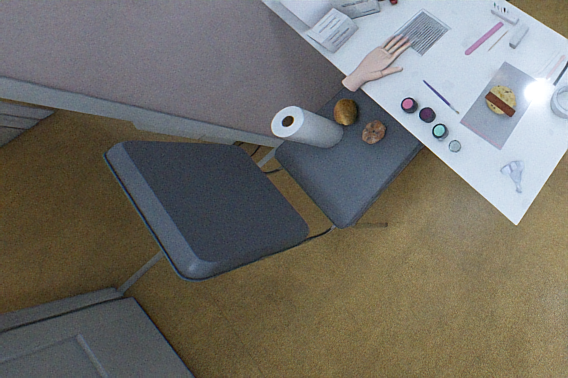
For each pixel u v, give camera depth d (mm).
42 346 910
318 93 1382
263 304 1182
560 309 1177
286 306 1179
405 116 757
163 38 786
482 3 925
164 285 1210
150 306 1178
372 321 1159
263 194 764
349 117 1007
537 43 859
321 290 1203
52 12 611
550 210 1339
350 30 853
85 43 675
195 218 581
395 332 1144
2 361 840
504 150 719
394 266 1241
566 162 1435
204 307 1177
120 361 990
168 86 861
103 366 954
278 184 1387
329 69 1350
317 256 1257
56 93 675
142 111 834
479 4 923
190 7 795
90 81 719
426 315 1168
